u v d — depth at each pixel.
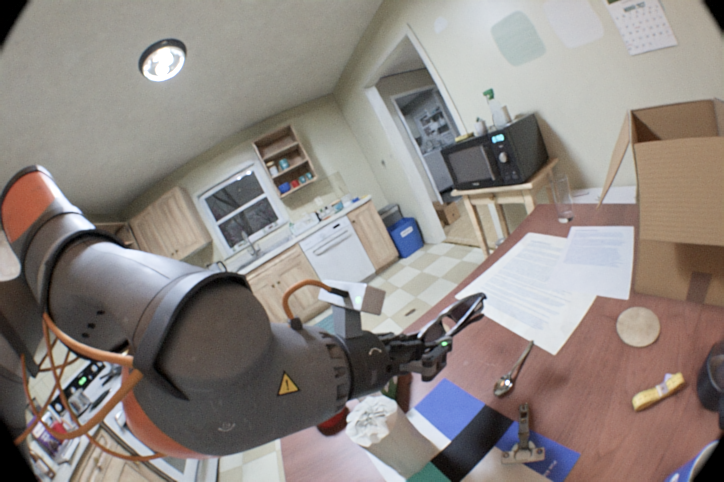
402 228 2.786
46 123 0.356
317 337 0.188
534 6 0.612
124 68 0.634
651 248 0.209
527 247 0.621
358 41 1.874
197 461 0.766
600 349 0.239
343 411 0.415
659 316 0.179
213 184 2.487
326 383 0.160
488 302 0.522
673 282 0.169
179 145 1.880
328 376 0.164
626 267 0.314
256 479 0.803
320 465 0.302
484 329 0.455
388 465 0.229
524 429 0.208
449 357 0.438
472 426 0.273
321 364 0.166
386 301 2.182
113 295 0.088
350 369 0.195
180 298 0.099
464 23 1.003
